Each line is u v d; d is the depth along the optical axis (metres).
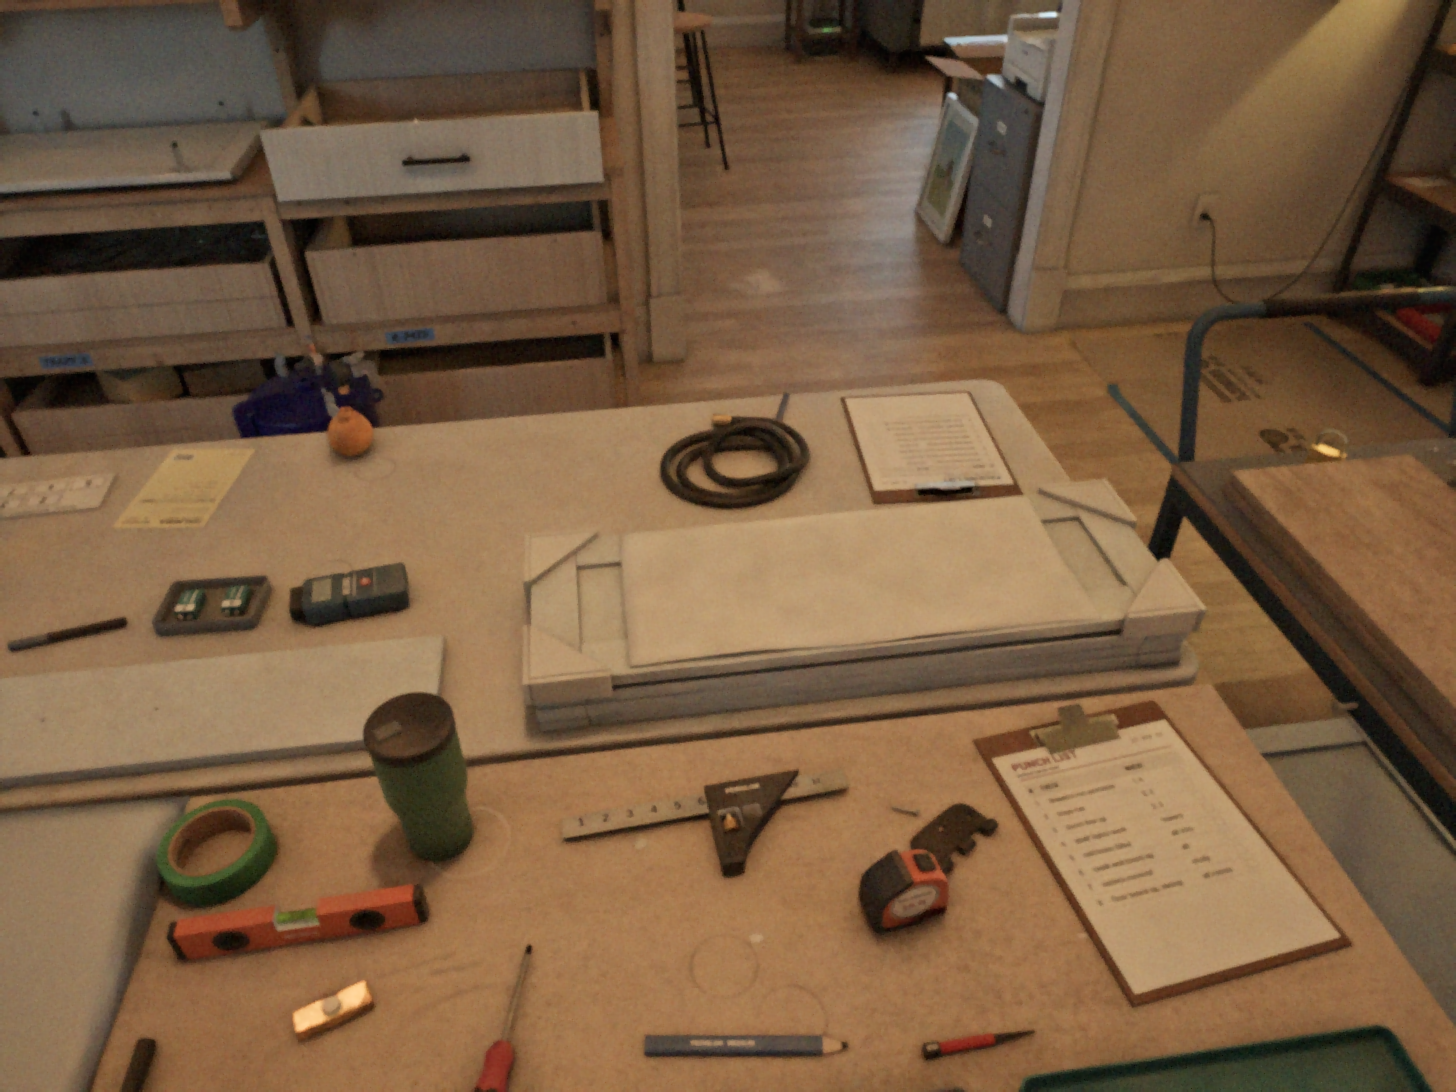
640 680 1.162
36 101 2.802
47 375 2.924
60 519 1.546
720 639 1.186
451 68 2.887
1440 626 1.280
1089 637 1.223
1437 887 1.610
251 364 2.938
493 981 0.935
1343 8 3.105
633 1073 0.868
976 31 6.327
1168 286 3.600
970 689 1.238
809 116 5.787
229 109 2.877
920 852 0.958
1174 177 3.368
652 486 1.588
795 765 1.127
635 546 1.329
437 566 1.441
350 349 2.763
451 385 2.869
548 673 1.141
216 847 1.055
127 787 1.141
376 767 0.949
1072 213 3.377
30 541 1.503
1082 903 0.983
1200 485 1.595
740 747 1.149
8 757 1.154
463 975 0.940
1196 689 1.207
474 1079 0.867
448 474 1.624
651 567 1.298
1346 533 1.432
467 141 2.446
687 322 3.745
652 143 3.069
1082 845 1.035
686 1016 0.907
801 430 1.710
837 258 4.187
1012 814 1.071
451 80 2.850
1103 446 3.045
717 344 3.604
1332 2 3.090
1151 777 1.101
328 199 2.516
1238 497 1.541
